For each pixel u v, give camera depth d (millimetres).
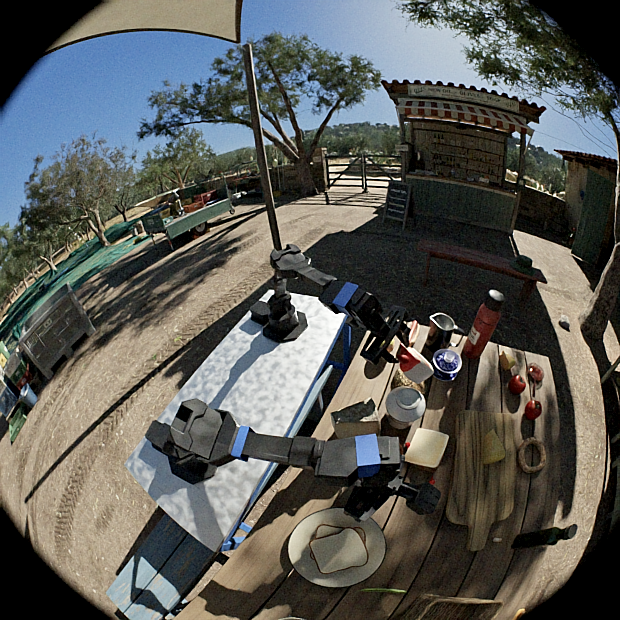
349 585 219
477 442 444
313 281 554
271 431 636
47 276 8489
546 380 524
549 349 1370
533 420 439
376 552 286
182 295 2752
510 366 590
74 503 536
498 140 3735
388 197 3753
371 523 346
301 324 1007
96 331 2324
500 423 463
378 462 241
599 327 1148
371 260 2923
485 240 3313
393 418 505
